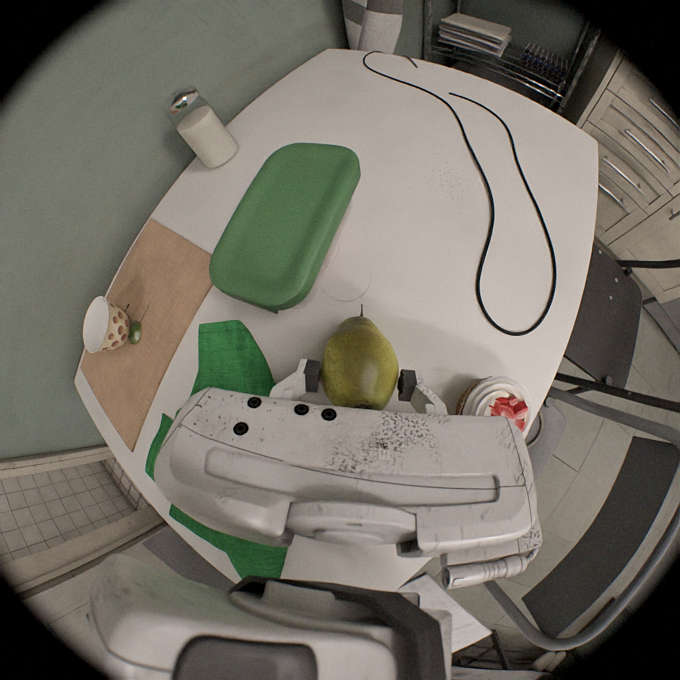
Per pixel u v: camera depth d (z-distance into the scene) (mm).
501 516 79
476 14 409
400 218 244
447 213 236
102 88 132
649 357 663
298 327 246
